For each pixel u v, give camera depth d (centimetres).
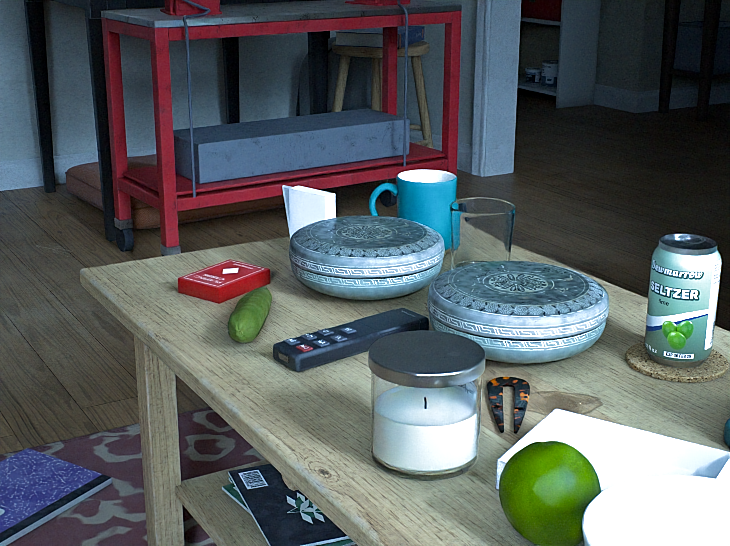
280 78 399.4
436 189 141.0
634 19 494.5
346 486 86.8
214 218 326.5
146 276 136.5
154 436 141.5
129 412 199.9
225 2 301.6
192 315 123.4
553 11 508.0
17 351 227.4
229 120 381.4
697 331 106.3
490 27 363.7
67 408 201.4
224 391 103.9
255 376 107.2
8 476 173.9
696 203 345.3
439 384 84.5
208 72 384.6
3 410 200.5
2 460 181.5
